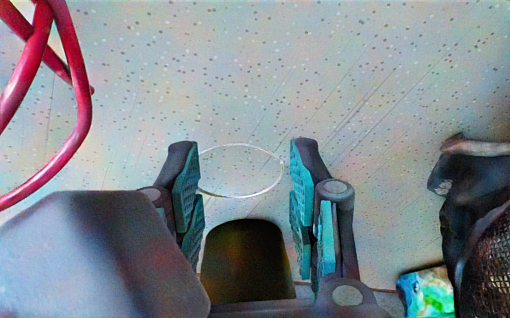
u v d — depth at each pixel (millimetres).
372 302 110
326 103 220
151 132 223
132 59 184
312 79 205
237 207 296
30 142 219
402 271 439
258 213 306
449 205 248
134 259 51
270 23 177
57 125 211
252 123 226
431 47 198
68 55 156
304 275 186
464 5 181
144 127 220
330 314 104
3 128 131
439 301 400
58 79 188
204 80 198
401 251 395
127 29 172
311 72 202
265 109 219
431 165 280
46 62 152
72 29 151
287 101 216
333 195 157
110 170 246
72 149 178
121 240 51
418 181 295
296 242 195
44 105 200
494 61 209
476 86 223
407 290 425
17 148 222
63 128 213
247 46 185
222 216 304
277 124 229
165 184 164
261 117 223
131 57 183
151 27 172
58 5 143
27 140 218
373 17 180
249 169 261
